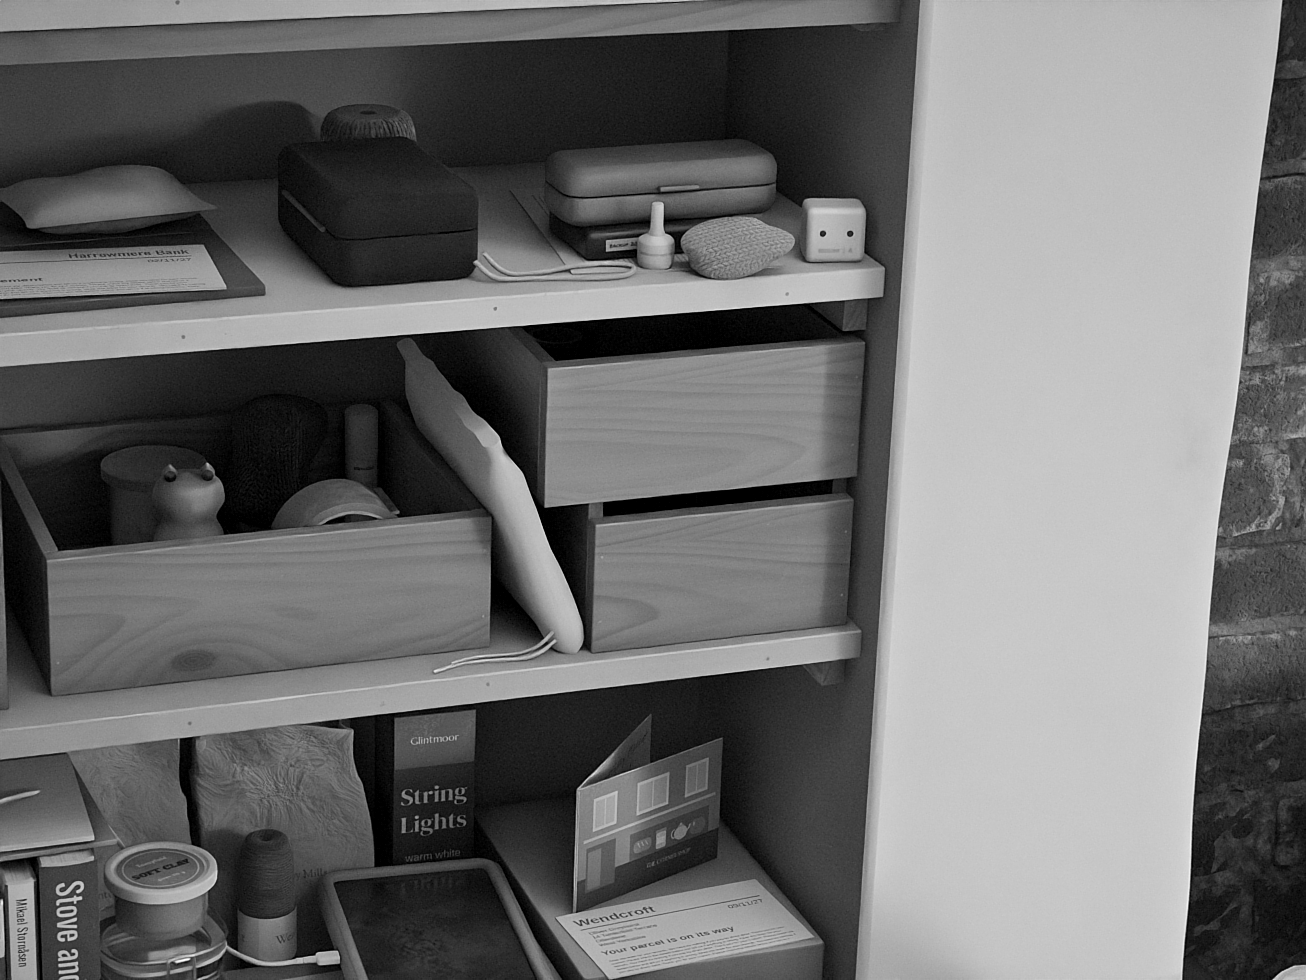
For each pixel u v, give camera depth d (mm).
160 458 2388
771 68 2423
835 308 2302
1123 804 2453
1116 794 2448
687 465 2277
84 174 2237
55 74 2329
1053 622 2372
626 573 2284
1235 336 2339
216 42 2039
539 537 2253
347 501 2248
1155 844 2477
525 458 2280
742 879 2541
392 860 2564
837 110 2314
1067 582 2364
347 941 2426
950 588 2331
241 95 2382
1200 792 3057
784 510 2310
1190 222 2292
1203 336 2330
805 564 2332
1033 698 2390
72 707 2185
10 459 2335
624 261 2242
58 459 2409
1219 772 3055
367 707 2237
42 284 2119
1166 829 2476
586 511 2278
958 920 2438
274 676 2243
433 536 2255
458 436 2295
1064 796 2431
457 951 2429
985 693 2374
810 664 2408
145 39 2023
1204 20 2239
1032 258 2258
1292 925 3153
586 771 2686
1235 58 2258
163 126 2370
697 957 2422
